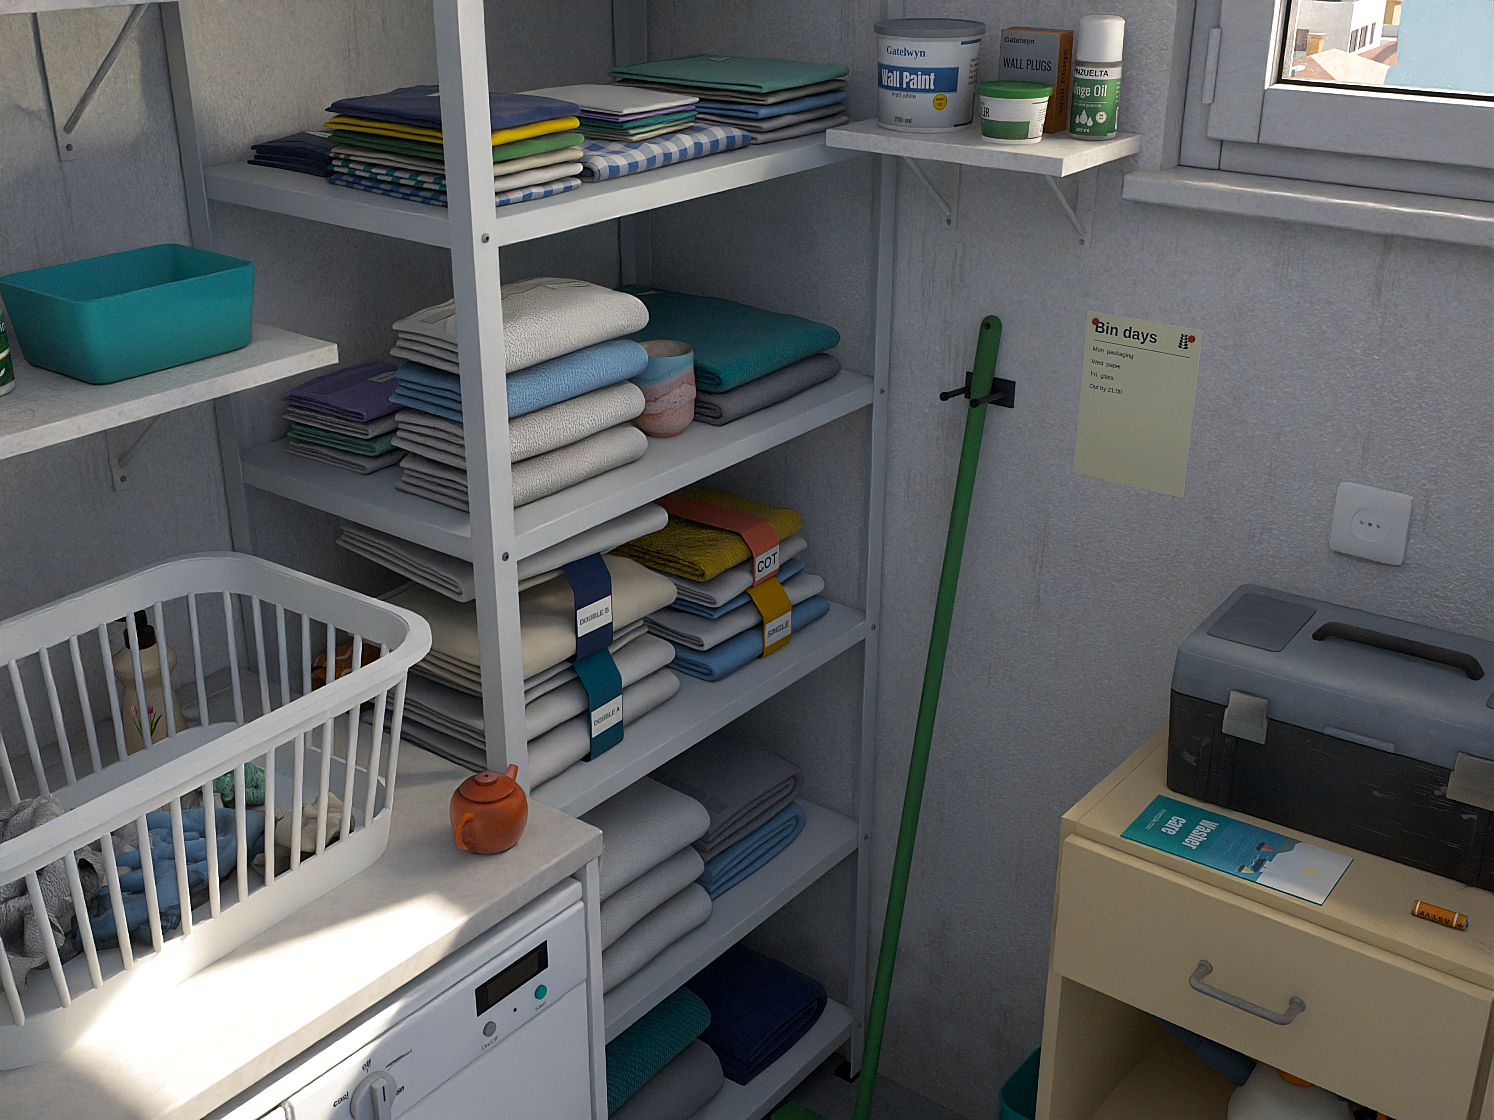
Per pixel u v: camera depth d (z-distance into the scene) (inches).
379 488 73.67
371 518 72.15
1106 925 70.04
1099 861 69.19
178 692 78.44
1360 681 66.60
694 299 90.61
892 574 93.37
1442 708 64.60
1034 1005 97.17
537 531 69.66
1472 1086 62.08
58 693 73.94
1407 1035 63.03
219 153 73.59
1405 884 66.18
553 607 77.43
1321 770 67.84
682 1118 94.03
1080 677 87.87
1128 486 82.51
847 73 82.07
